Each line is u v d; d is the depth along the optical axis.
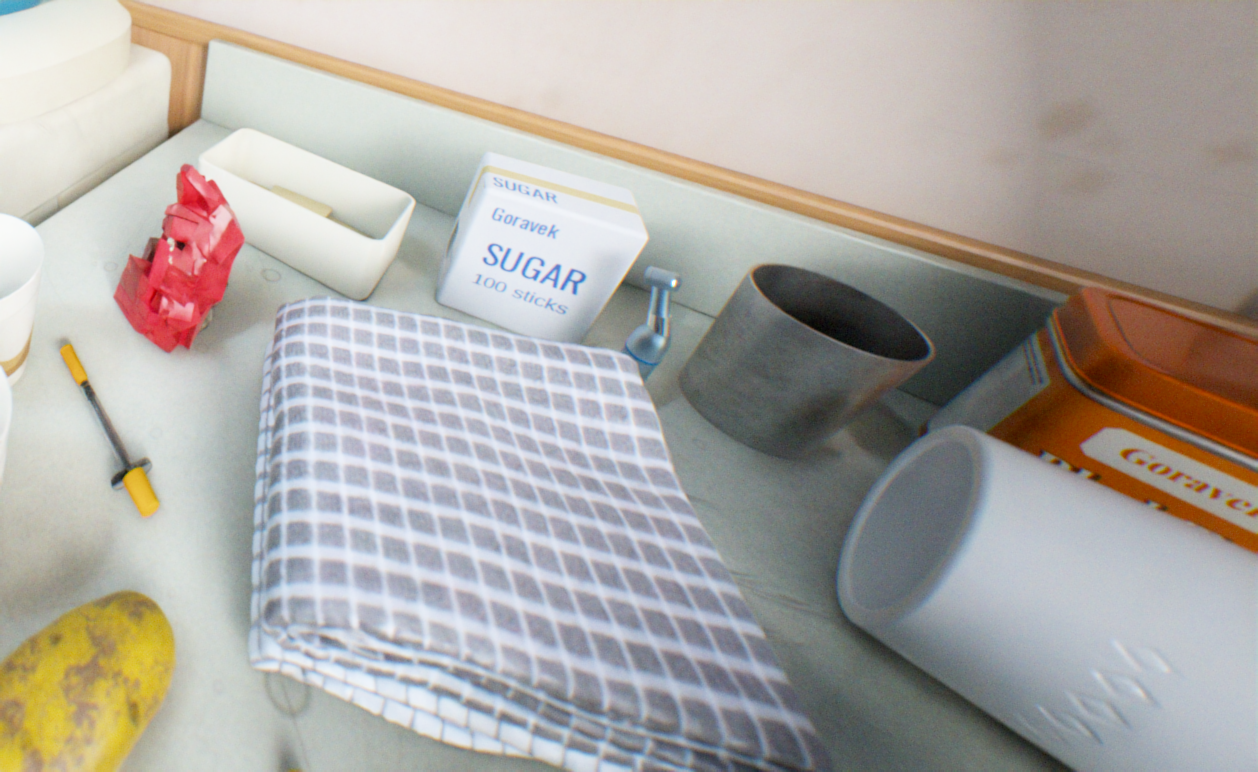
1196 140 0.276
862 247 0.340
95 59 0.487
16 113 0.439
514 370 0.263
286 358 0.270
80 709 0.182
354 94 0.497
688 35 0.373
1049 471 0.208
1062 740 0.189
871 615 0.223
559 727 0.185
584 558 0.202
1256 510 0.221
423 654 0.180
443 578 0.189
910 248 0.335
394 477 0.218
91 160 0.525
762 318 0.297
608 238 0.323
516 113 0.443
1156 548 0.186
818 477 0.301
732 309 0.316
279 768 0.196
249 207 0.419
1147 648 0.176
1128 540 0.188
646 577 0.200
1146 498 0.239
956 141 0.322
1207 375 0.231
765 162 0.373
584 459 0.239
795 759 0.163
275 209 0.404
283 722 0.206
